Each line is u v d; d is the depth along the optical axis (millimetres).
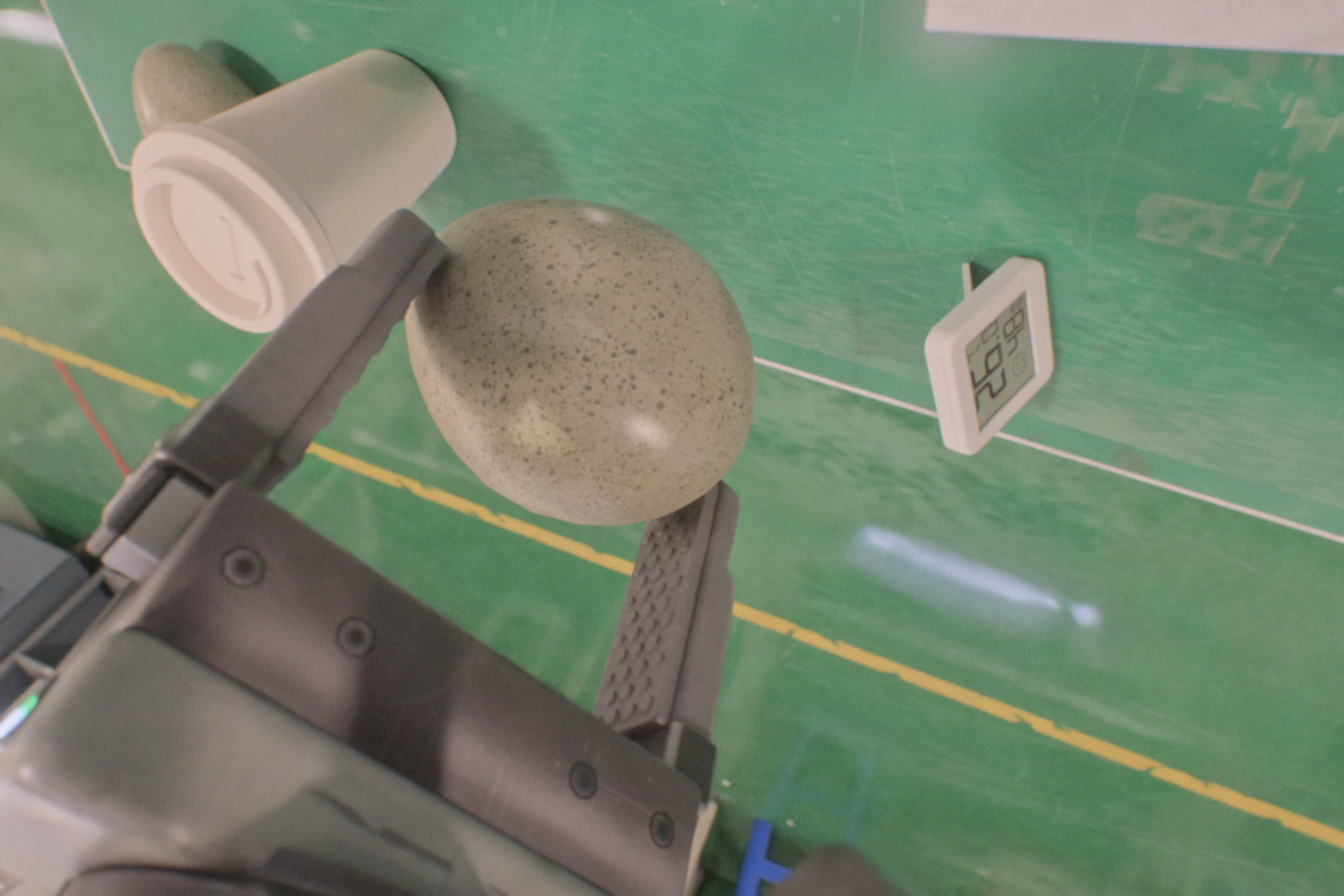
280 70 450
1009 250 361
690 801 125
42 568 3418
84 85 518
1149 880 2162
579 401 141
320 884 83
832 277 403
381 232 144
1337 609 1392
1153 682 1675
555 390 141
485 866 99
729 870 3289
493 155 433
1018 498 1498
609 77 379
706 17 345
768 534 1835
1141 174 321
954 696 1962
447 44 400
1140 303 354
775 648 2123
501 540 2294
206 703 86
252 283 374
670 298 146
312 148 353
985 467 1481
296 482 2535
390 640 104
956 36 314
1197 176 314
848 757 2344
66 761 77
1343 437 358
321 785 90
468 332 147
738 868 3237
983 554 1623
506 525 2230
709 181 395
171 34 463
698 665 149
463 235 160
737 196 394
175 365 2348
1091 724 1837
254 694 90
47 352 2600
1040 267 352
